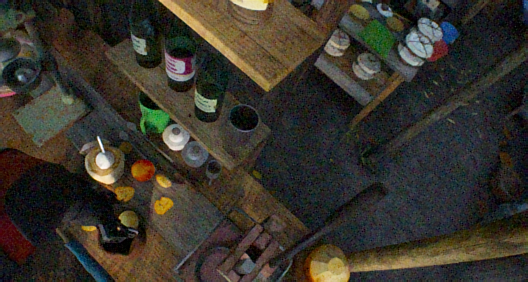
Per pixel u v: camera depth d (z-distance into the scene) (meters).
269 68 0.416
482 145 2.774
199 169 1.061
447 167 2.517
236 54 0.411
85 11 2.249
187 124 0.741
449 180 2.459
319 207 2.042
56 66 0.852
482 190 2.519
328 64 2.242
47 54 0.802
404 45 1.697
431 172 2.442
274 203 1.078
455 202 2.375
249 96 2.291
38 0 1.368
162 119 0.991
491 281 1.763
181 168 1.045
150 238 0.922
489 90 3.225
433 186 2.384
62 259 1.510
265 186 2.007
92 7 1.133
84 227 0.878
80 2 2.276
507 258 1.762
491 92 3.221
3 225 0.280
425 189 2.348
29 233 0.300
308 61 0.554
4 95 0.975
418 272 2.018
